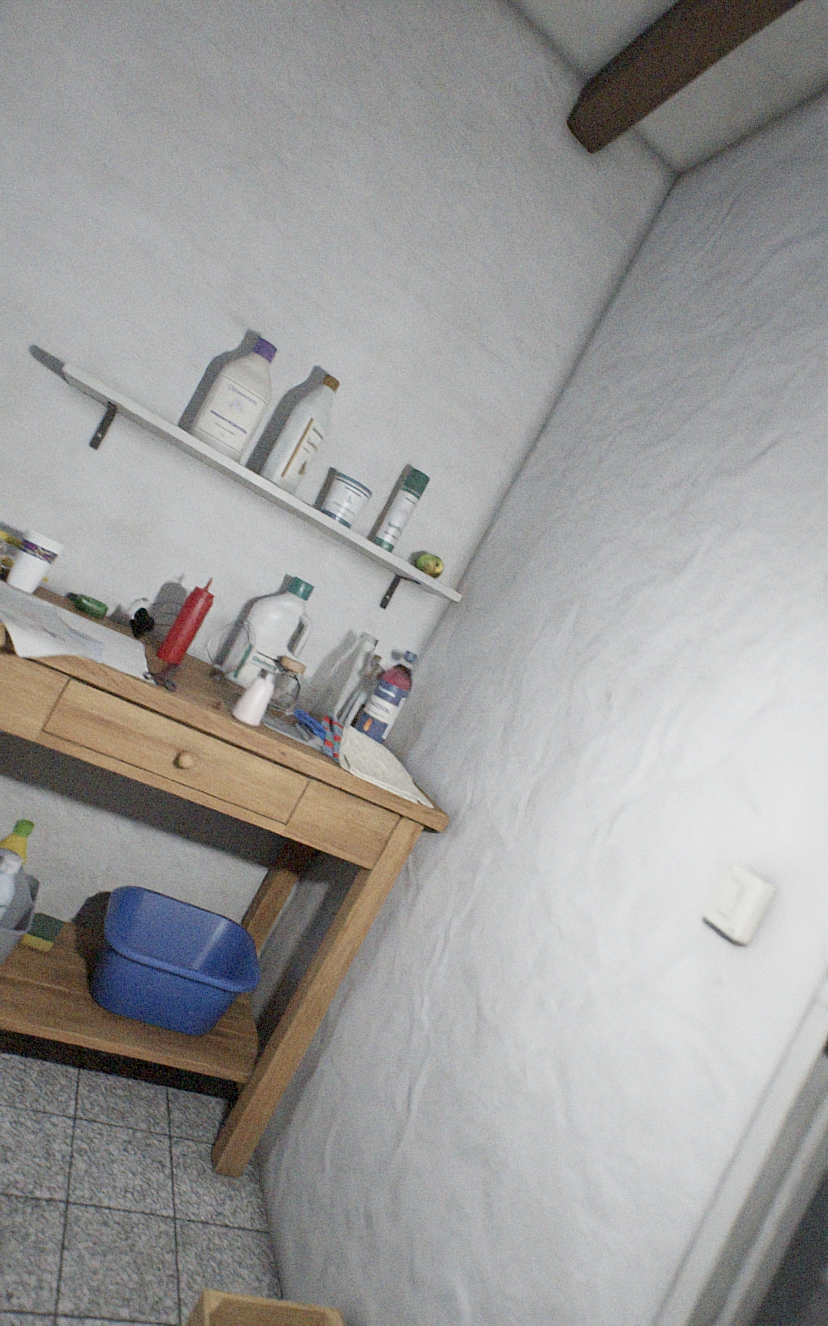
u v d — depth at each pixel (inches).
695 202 82.67
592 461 76.16
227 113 72.91
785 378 57.85
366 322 80.35
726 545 54.85
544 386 88.52
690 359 69.80
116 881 82.22
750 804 43.80
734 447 59.00
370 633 86.71
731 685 48.81
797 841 40.54
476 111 80.36
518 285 85.18
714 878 43.60
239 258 75.30
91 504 74.75
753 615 49.93
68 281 70.94
